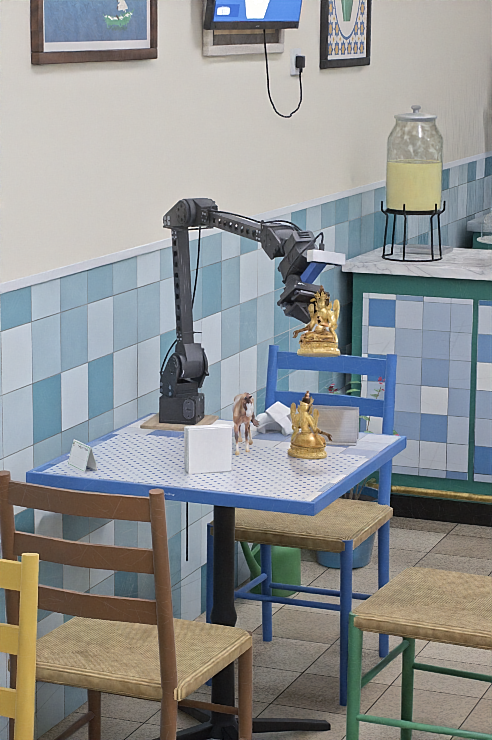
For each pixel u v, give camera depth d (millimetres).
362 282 6550
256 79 5677
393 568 6070
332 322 4123
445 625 4118
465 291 6420
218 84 5398
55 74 4445
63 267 4551
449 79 7732
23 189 4339
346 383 6106
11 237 4302
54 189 4485
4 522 3778
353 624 4202
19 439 4416
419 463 6585
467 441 6506
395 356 5092
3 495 3760
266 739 4639
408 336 6517
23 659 3198
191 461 4243
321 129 6275
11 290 4312
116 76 4758
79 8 4507
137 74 4875
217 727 4555
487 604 4285
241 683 4081
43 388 4511
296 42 5982
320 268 4154
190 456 4240
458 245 8078
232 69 5489
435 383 6511
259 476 4235
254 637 5391
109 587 4959
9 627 3212
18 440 4411
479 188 8344
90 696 4244
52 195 4478
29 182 4364
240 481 4188
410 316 6502
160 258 5105
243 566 5898
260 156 5759
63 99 4493
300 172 6112
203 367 4700
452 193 7918
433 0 7418
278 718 4661
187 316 4686
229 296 5607
